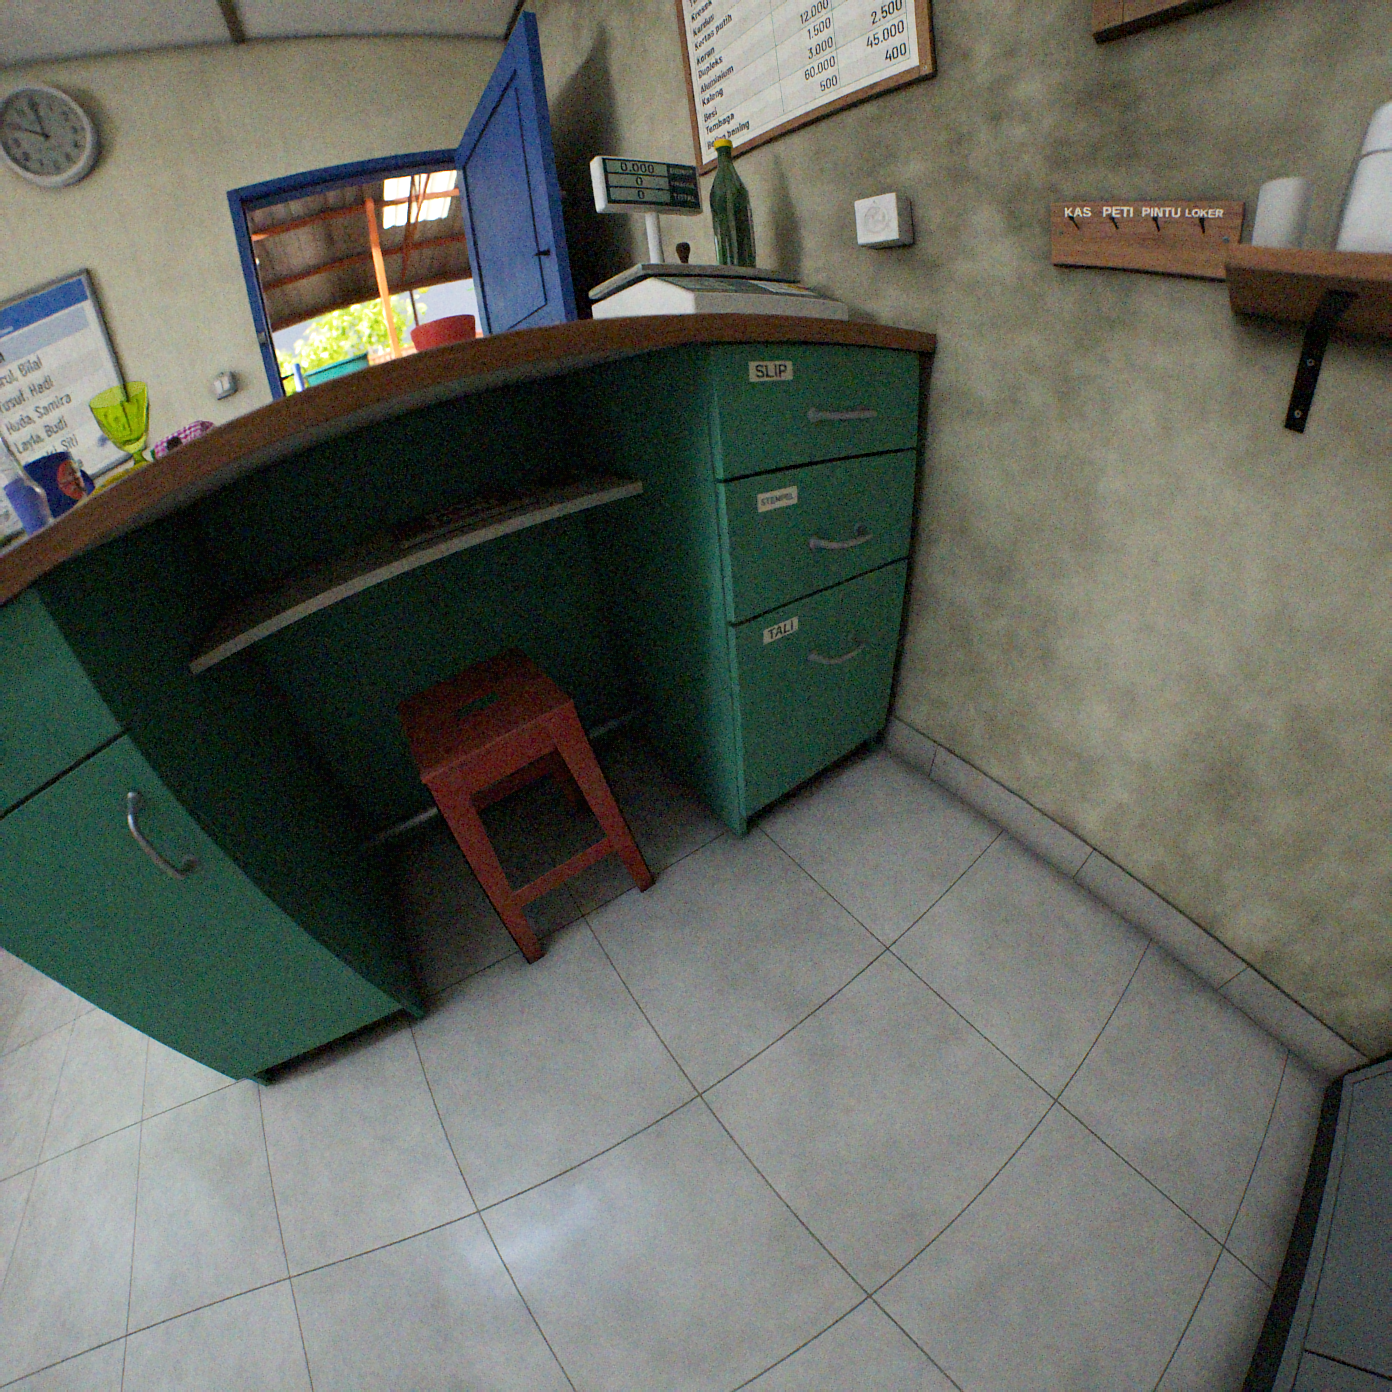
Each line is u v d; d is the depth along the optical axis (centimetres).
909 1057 61.5
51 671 21.1
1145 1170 35.6
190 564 49.1
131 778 29.7
